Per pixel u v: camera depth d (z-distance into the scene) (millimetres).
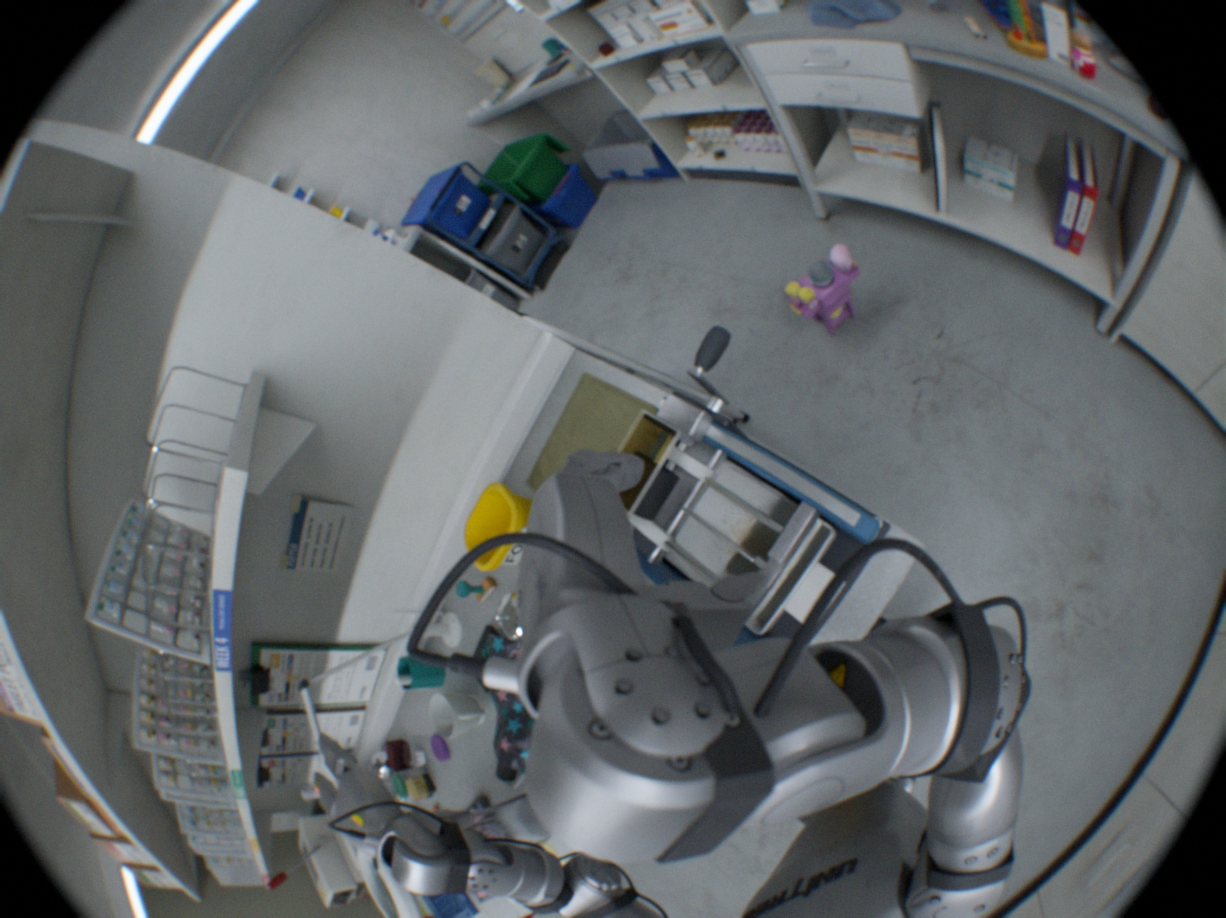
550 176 2003
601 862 316
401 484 672
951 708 94
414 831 244
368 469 615
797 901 190
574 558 129
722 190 1681
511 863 270
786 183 1435
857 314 1213
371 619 767
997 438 858
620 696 84
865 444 1149
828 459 1223
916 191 903
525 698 119
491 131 2065
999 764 107
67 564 228
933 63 457
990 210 720
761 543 433
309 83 1163
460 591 675
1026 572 737
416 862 211
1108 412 563
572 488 168
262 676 599
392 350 545
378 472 630
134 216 184
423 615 133
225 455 405
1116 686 392
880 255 1164
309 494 561
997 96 441
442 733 641
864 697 109
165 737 278
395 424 610
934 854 119
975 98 530
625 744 76
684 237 1780
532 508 182
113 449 289
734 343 1520
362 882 741
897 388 1099
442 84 1667
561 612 117
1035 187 571
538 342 683
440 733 640
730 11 664
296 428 456
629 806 66
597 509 158
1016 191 633
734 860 1051
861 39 418
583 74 1208
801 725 83
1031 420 778
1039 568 708
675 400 393
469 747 698
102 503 292
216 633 274
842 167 1093
